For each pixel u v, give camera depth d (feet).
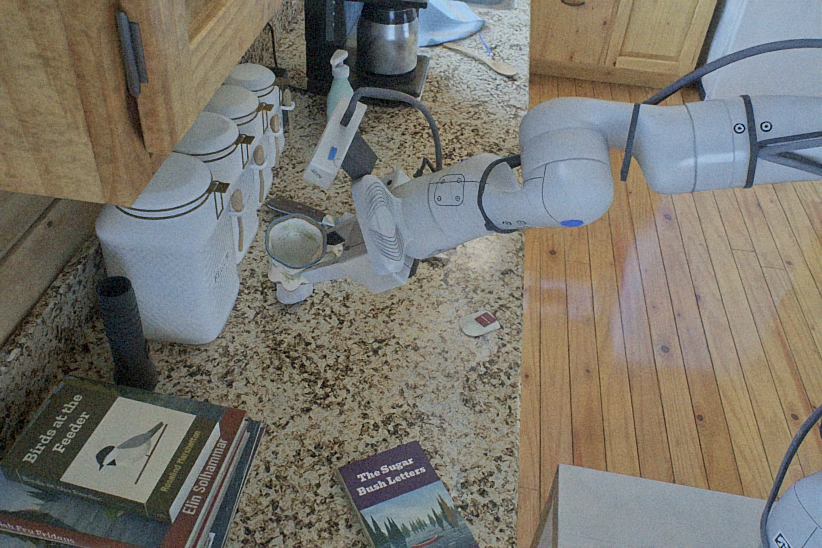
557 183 1.861
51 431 2.698
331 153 2.082
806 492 2.401
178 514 2.565
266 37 5.675
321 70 5.221
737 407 7.240
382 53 5.204
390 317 3.660
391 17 5.082
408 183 2.272
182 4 1.633
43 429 2.703
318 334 3.544
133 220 3.061
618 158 10.740
